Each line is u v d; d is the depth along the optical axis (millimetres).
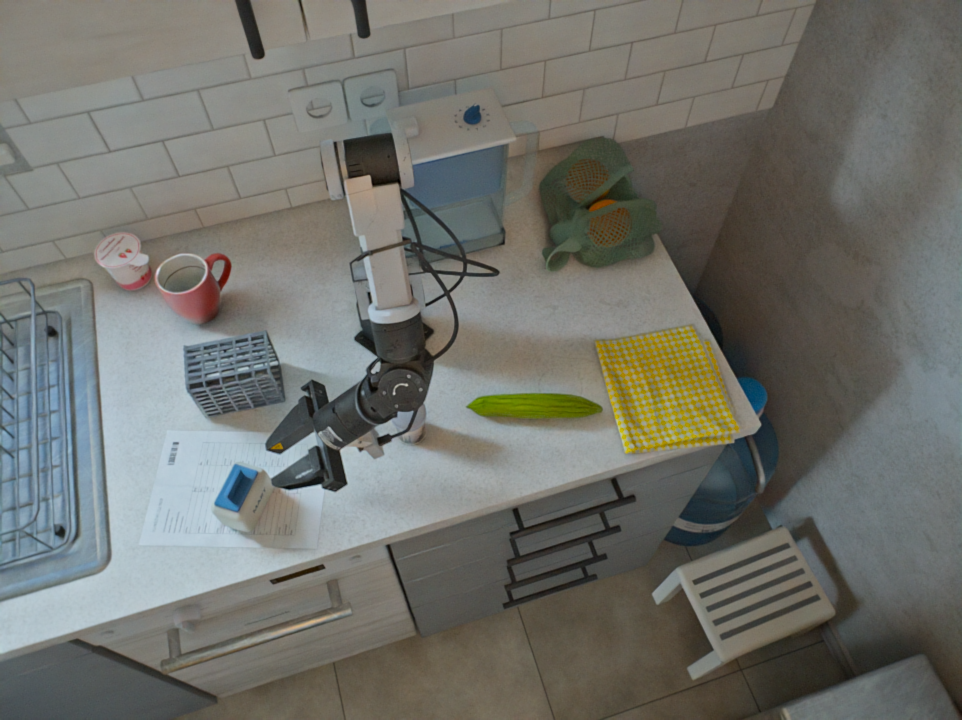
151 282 1252
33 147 1087
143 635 1160
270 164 1243
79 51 656
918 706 1342
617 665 1803
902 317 1305
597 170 1282
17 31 626
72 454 1102
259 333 1090
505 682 1784
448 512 1057
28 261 1258
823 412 1609
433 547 1206
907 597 1495
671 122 1451
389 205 816
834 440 1596
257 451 1101
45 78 667
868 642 1671
